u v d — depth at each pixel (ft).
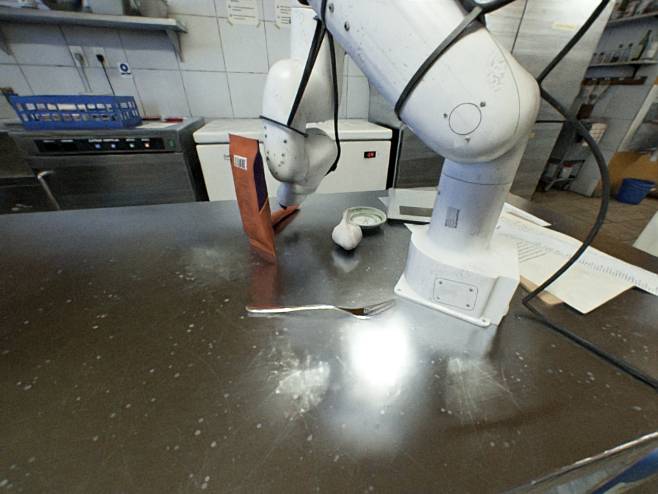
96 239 1.627
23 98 4.225
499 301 1.044
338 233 1.534
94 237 1.648
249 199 1.334
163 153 4.950
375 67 0.689
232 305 1.164
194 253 1.516
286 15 6.336
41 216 1.886
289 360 0.936
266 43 6.521
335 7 0.682
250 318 1.102
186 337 1.012
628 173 10.470
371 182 6.479
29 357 0.925
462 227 1.028
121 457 0.684
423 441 0.729
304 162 1.325
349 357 0.952
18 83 5.835
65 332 1.020
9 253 1.476
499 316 1.073
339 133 5.683
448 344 1.010
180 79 6.473
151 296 1.202
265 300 1.196
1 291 1.210
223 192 5.745
